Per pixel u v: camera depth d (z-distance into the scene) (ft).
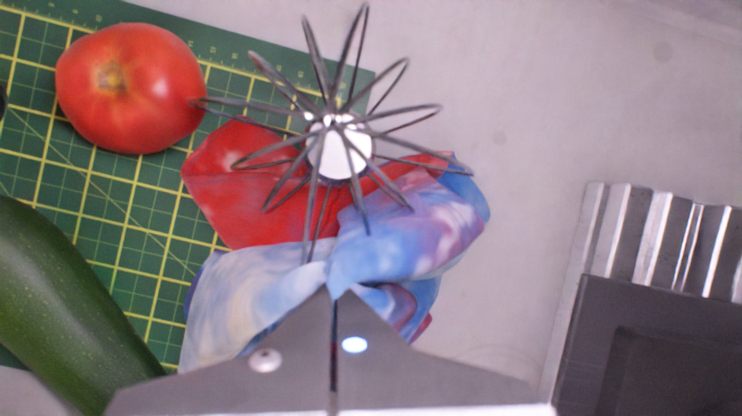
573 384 0.744
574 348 0.739
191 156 0.760
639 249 0.778
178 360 0.833
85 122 0.624
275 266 0.637
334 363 0.769
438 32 0.830
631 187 0.744
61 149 0.787
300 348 0.302
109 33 0.623
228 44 0.794
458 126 0.847
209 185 0.716
